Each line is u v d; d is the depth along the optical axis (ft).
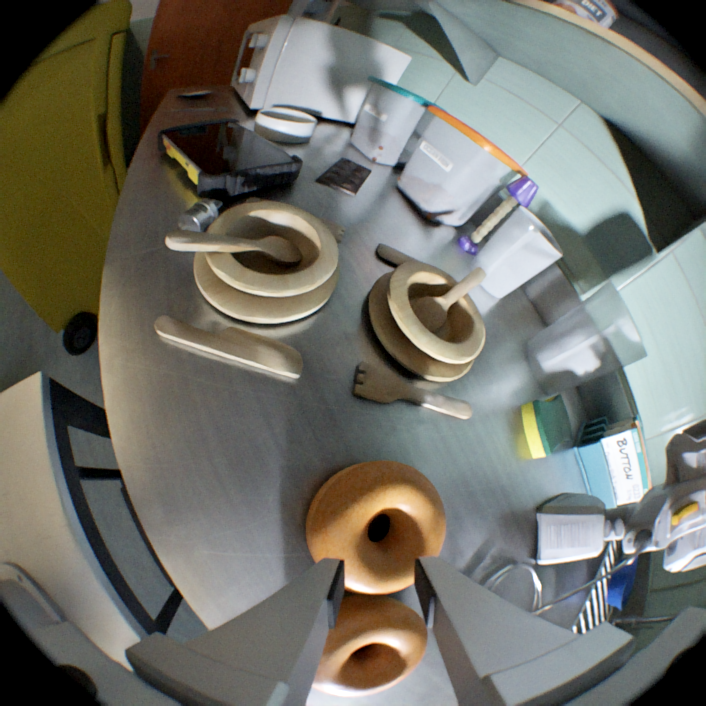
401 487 0.449
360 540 0.379
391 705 0.208
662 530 0.238
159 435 0.410
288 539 0.431
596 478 0.867
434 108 0.837
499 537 0.616
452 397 0.747
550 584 0.585
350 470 0.464
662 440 0.777
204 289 0.549
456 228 1.373
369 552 0.378
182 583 0.282
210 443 0.457
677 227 0.497
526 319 1.254
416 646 0.279
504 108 1.003
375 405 0.658
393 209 1.157
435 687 0.269
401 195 1.282
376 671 0.233
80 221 1.350
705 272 0.416
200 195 0.665
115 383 0.398
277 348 0.590
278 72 0.969
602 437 0.895
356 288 0.809
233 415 0.504
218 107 1.152
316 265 0.630
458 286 0.827
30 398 0.272
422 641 0.291
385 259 0.924
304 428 0.559
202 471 0.423
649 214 0.624
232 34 1.858
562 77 0.494
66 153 0.628
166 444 0.410
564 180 0.973
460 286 0.829
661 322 0.747
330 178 1.040
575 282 1.167
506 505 0.680
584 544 0.489
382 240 0.988
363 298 0.802
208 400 0.492
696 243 0.418
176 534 0.335
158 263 0.556
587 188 0.880
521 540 0.639
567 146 0.843
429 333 0.686
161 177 0.679
